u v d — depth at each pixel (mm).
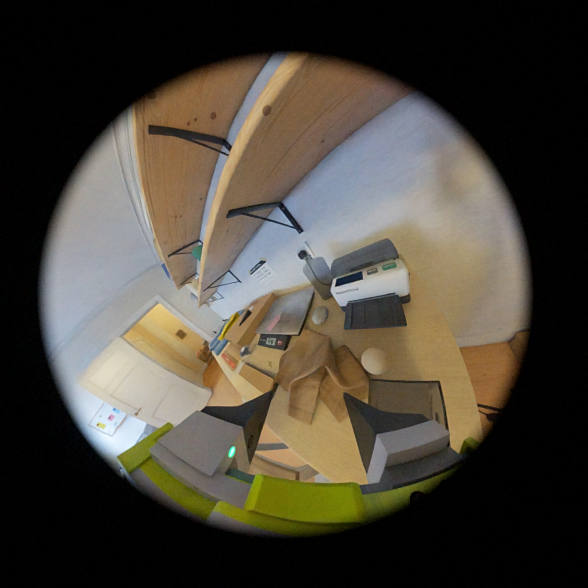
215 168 323
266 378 290
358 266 250
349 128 127
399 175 174
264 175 167
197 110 104
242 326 637
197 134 161
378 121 108
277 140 102
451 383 72
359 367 174
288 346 366
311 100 55
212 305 2001
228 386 1658
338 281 277
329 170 240
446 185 125
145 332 2104
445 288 283
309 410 170
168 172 206
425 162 122
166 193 261
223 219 212
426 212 194
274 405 226
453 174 100
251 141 85
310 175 268
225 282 1028
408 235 261
